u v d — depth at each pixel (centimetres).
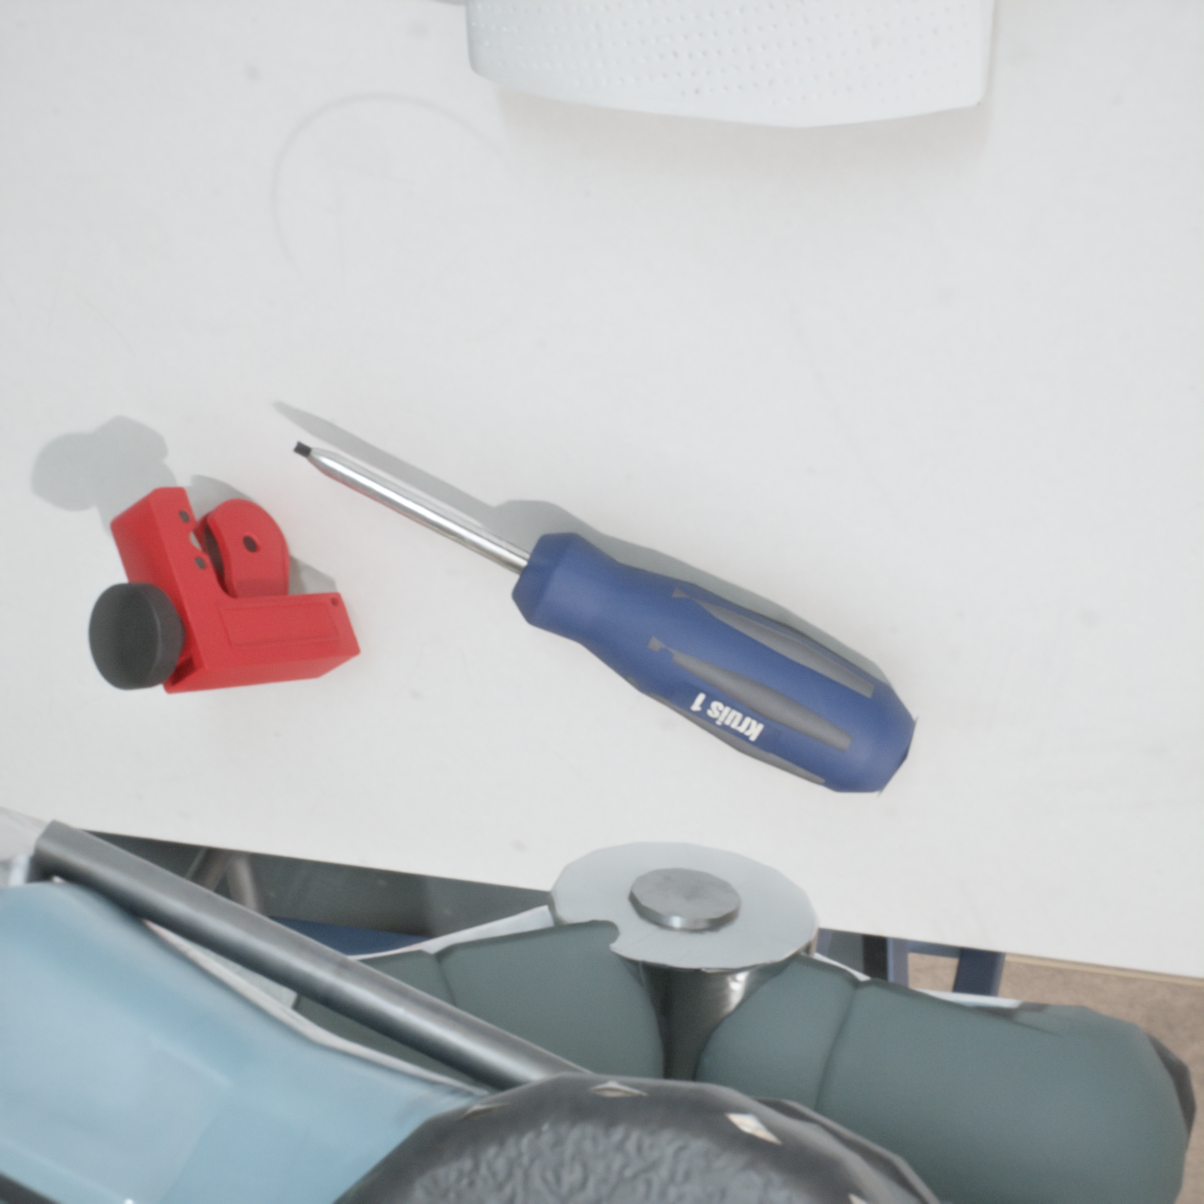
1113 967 158.7
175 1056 8.0
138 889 8.7
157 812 65.8
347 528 57.4
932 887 59.2
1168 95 45.0
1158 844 56.3
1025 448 50.7
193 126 51.7
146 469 58.1
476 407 54.1
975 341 49.4
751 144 48.1
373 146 50.7
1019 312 48.7
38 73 52.0
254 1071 8.0
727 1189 6.9
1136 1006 160.3
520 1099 7.2
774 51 42.8
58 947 8.2
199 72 50.8
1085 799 56.1
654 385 52.4
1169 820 55.7
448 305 52.6
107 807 66.2
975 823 57.5
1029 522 51.8
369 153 50.8
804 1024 12.9
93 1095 7.9
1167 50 44.5
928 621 54.2
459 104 49.5
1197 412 49.0
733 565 54.8
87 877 8.8
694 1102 7.1
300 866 106.6
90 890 8.7
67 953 8.2
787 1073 12.8
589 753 59.7
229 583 56.0
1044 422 50.1
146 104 51.7
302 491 57.1
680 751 58.8
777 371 51.2
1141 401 49.2
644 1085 7.1
